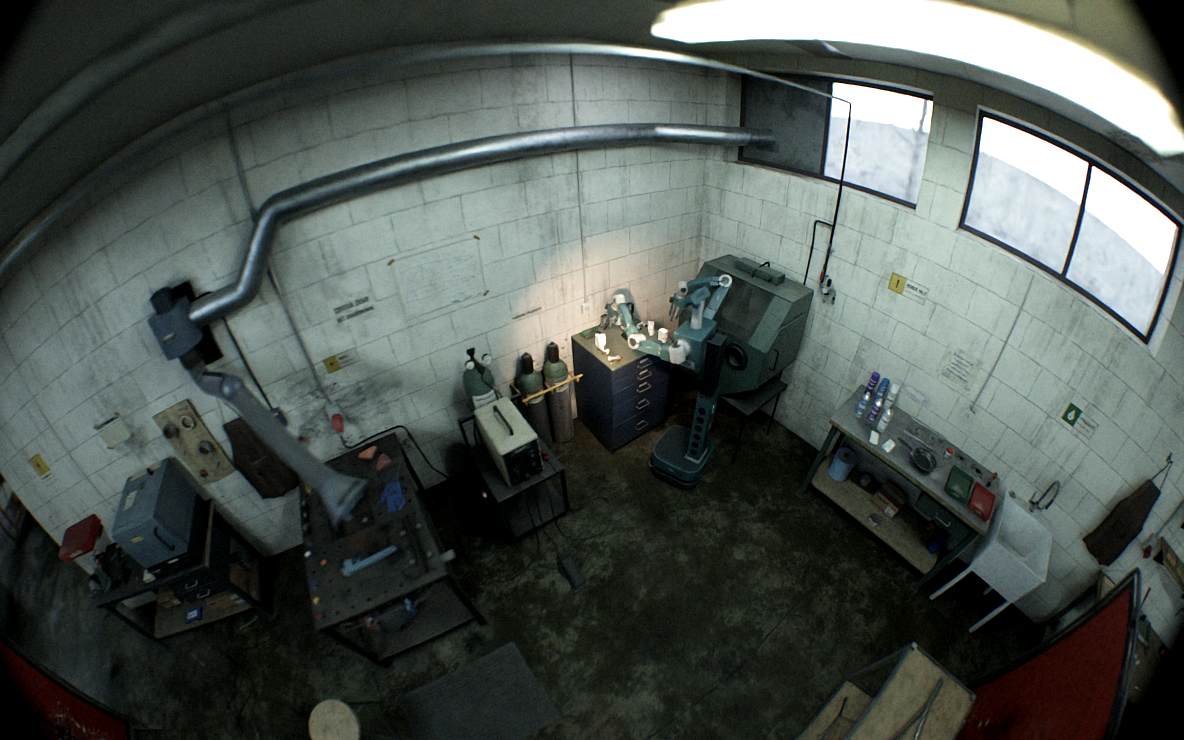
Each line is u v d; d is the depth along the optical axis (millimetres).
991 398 1652
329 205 1785
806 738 1267
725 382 2905
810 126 2389
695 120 2881
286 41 876
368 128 1705
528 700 1774
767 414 3643
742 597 2229
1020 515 1406
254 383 1921
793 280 2890
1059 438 1178
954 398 1919
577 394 3569
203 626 1745
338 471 2239
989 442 1702
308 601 2186
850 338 2594
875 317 2348
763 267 2711
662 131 2499
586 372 3230
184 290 1419
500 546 2697
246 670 1588
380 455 2337
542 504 2856
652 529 2757
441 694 1772
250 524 2233
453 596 2180
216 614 1758
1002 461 1613
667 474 3039
